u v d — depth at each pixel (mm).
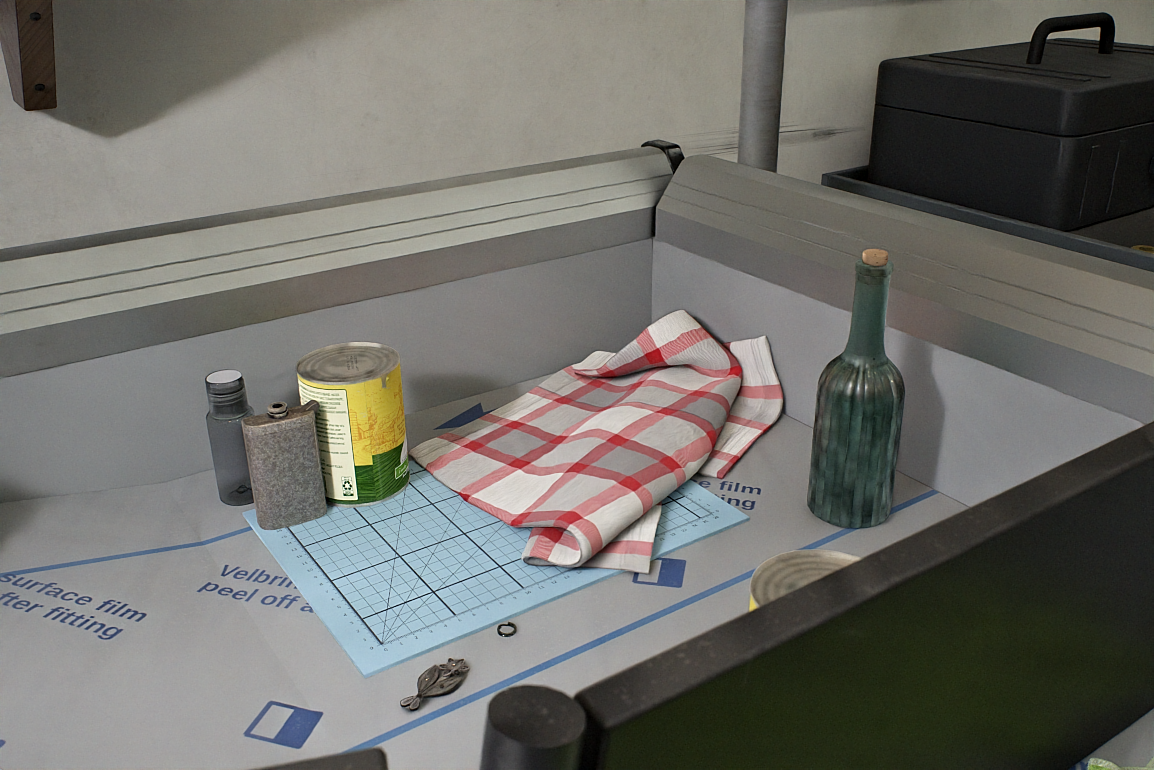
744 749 366
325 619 661
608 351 1043
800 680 371
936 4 1331
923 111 1172
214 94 876
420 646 636
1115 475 459
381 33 939
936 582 402
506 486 799
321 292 848
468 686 607
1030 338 704
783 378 918
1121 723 561
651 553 724
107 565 703
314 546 737
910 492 801
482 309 943
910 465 820
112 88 831
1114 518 472
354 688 606
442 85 989
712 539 744
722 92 1182
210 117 880
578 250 980
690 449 817
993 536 416
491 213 929
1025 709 486
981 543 412
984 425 753
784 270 883
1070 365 684
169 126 864
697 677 340
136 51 832
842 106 1297
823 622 368
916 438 809
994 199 1124
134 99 843
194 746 550
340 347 808
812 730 387
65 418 769
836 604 374
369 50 938
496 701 318
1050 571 453
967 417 764
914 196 1176
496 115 1031
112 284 767
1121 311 667
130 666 605
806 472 830
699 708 343
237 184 912
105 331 763
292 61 903
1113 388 663
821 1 1221
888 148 1224
